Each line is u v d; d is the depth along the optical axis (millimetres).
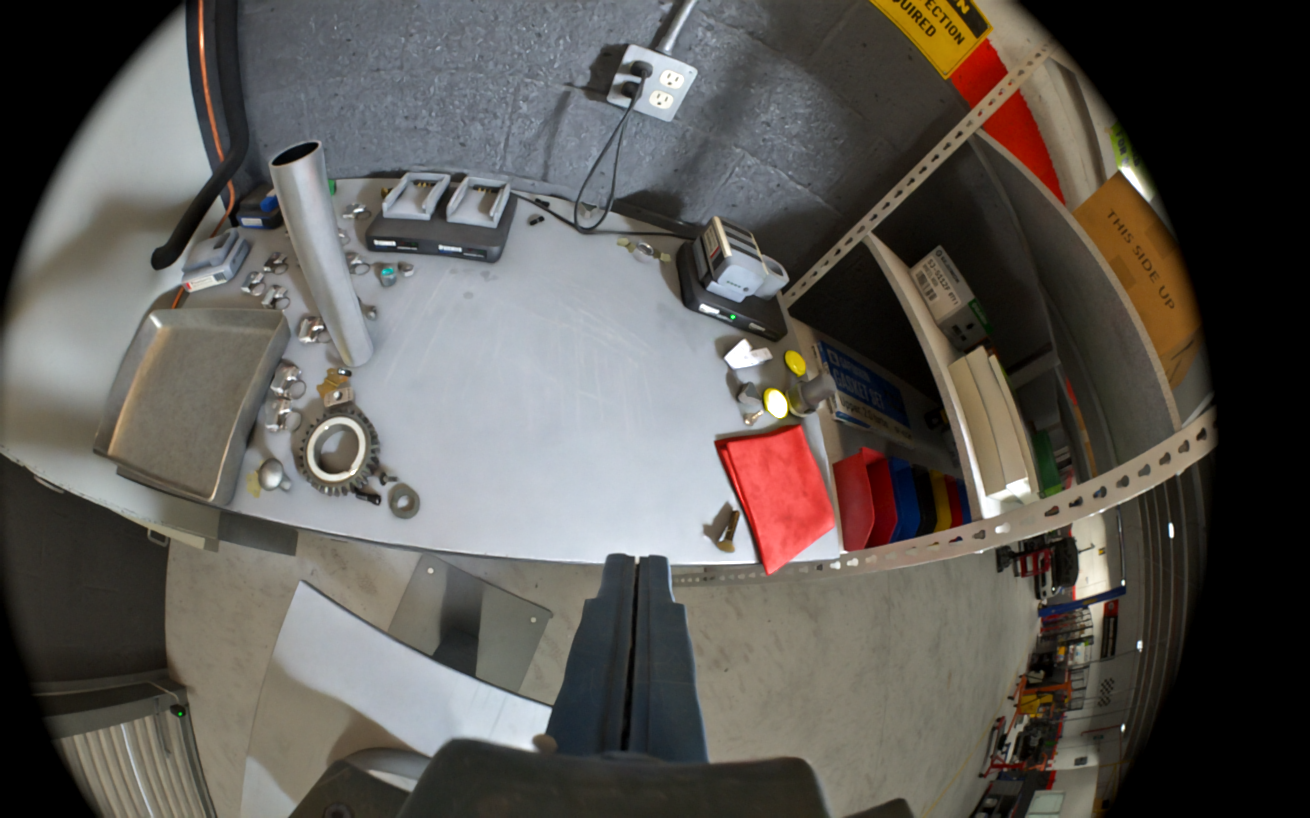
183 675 526
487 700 246
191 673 553
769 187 511
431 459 335
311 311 333
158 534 607
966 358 349
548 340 424
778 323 548
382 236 363
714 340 522
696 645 1268
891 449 755
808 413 502
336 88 260
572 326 443
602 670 69
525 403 388
